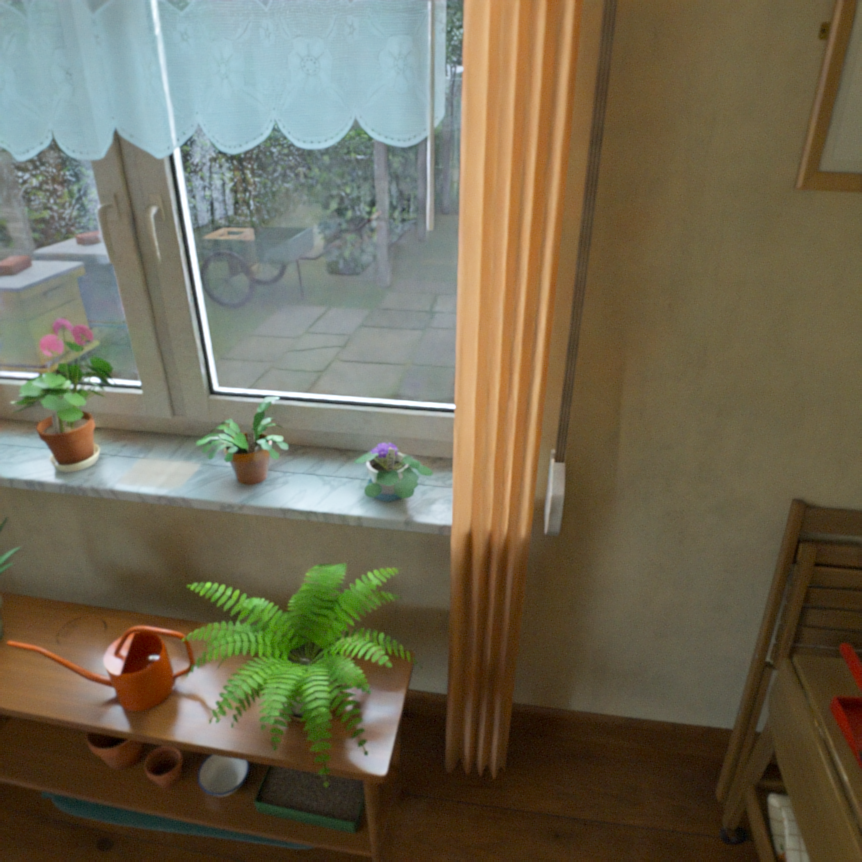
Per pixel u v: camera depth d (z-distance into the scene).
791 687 1.222
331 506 1.429
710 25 0.984
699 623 1.588
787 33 0.971
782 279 1.156
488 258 1.041
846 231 1.098
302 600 1.314
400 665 1.412
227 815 1.477
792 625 1.391
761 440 1.320
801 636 1.426
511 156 0.989
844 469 1.321
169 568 1.797
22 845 1.547
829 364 1.218
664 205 1.128
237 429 1.517
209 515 1.671
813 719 1.143
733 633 1.587
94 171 1.376
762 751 1.371
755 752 1.399
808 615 1.406
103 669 1.386
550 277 1.071
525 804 1.678
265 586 1.768
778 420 1.292
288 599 1.779
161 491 1.475
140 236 1.456
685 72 1.022
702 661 1.650
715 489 1.394
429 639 1.767
